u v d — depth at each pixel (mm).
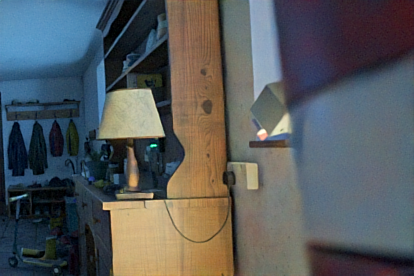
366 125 71
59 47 4639
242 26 1448
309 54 84
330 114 79
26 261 3617
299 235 1180
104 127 1630
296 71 90
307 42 85
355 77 75
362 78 75
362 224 73
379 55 68
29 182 6661
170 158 2211
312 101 84
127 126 1559
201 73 1577
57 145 6525
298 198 98
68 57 5178
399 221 66
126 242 1586
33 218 6312
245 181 1407
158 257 1576
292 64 92
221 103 1570
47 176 6638
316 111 83
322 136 82
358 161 73
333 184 79
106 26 2967
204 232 1564
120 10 2484
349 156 75
